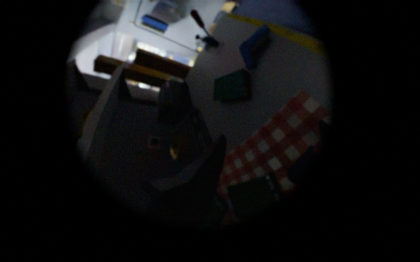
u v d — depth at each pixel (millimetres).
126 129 585
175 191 58
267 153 232
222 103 412
